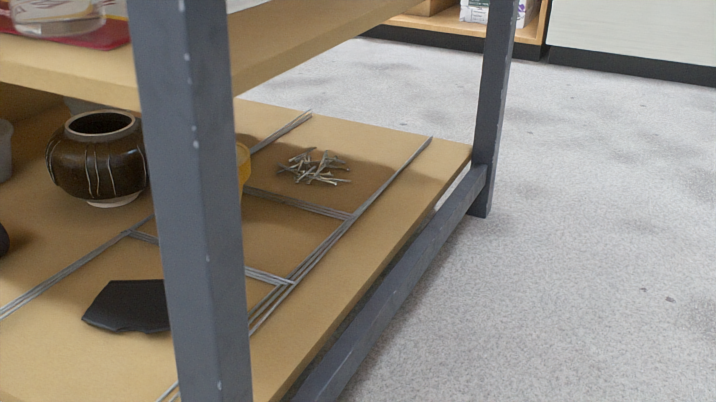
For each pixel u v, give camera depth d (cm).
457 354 88.5
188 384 47.7
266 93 179.0
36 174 104.6
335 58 209.7
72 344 69.7
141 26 35.5
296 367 67.6
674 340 92.1
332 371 69.6
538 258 109.8
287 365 67.6
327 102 173.8
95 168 88.2
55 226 90.8
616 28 191.3
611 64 201.7
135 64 36.9
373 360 87.1
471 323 94.4
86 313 72.5
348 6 66.1
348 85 186.5
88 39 52.4
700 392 83.3
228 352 46.1
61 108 130.4
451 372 85.5
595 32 194.3
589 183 135.0
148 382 65.1
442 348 89.5
